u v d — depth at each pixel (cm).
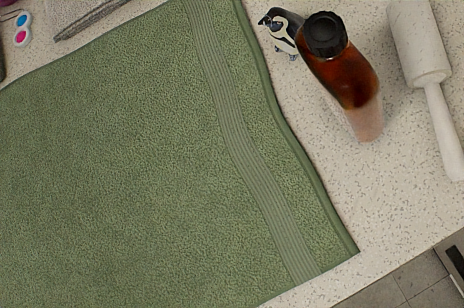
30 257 44.4
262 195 46.3
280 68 51.9
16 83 52.4
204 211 45.9
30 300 42.6
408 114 49.2
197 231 45.2
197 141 48.7
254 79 51.0
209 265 43.9
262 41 53.3
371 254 44.1
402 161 47.4
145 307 42.4
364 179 46.9
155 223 45.6
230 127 49.2
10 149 49.3
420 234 44.6
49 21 53.6
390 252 44.1
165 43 53.4
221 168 47.5
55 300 42.6
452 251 120.5
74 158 48.6
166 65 52.3
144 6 56.0
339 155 47.9
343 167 47.4
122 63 52.7
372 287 124.0
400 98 49.9
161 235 45.1
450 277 124.0
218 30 53.6
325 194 46.0
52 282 43.4
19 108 51.2
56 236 45.3
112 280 43.5
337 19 29.9
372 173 47.1
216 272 43.6
